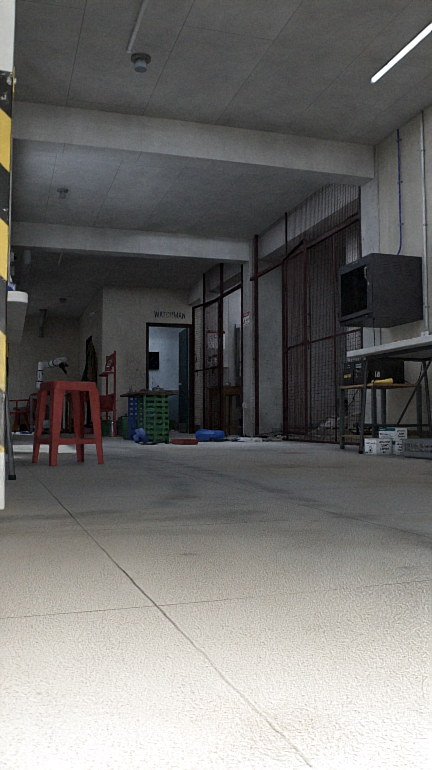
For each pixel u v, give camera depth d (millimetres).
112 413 12382
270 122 5643
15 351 16032
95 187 7227
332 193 7154
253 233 9042
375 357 4820
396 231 5778
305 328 7046
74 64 4688
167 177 6940
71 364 16395
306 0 3958
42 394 3854
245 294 9431
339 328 9407
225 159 5701
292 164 5878
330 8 4036
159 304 12728
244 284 9476
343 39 4377
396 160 5782
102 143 5405
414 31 4270
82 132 5363
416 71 4778
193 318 11358
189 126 5623
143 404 7677
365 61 4651
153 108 5381
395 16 4109
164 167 6662
